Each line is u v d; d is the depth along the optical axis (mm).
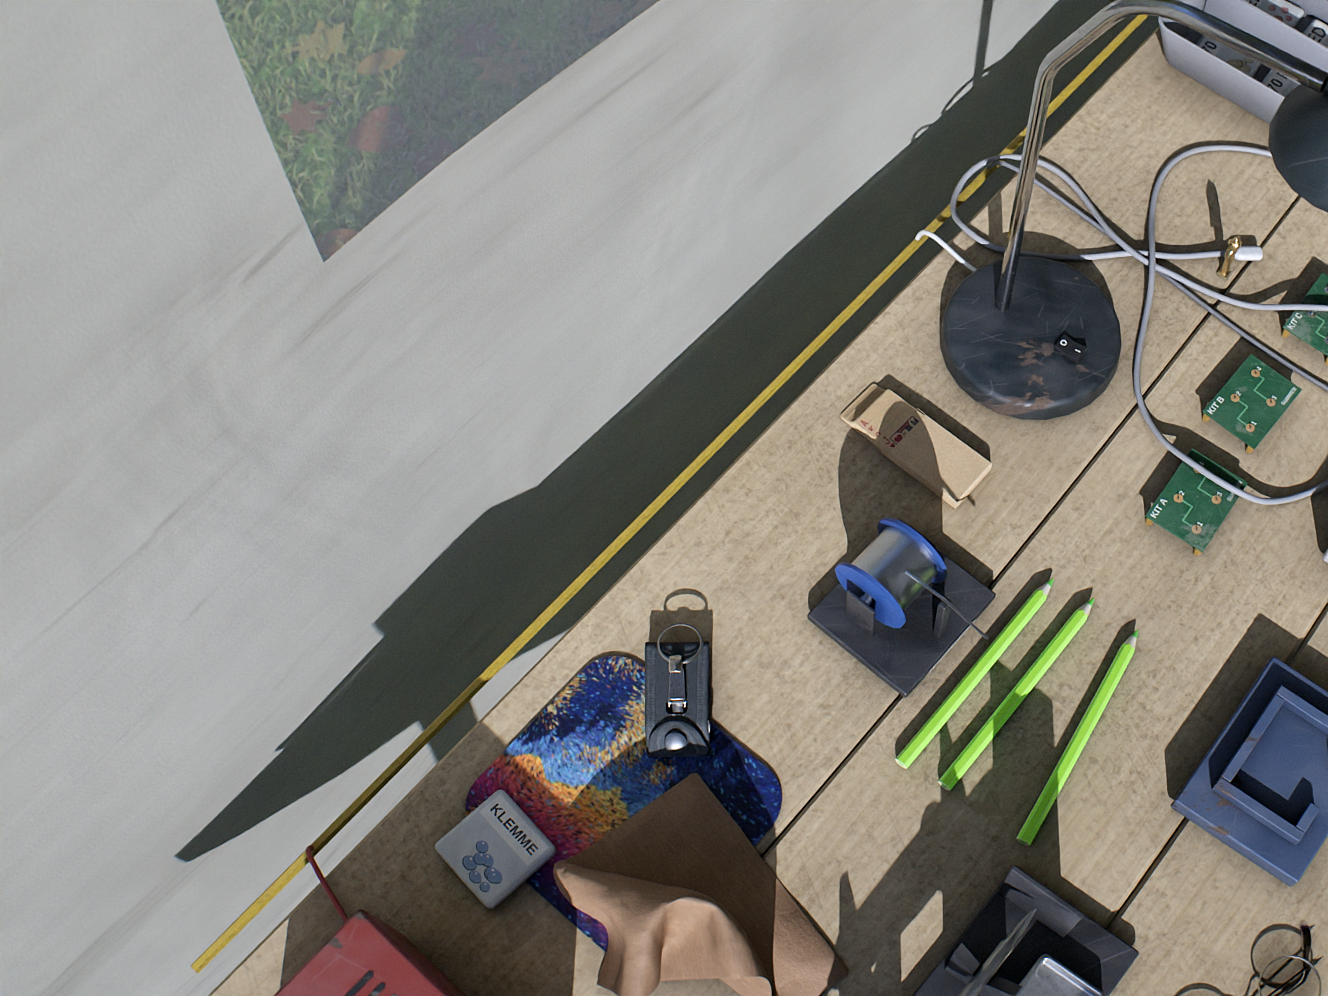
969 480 1053
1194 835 910
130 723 800
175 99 620
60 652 713
